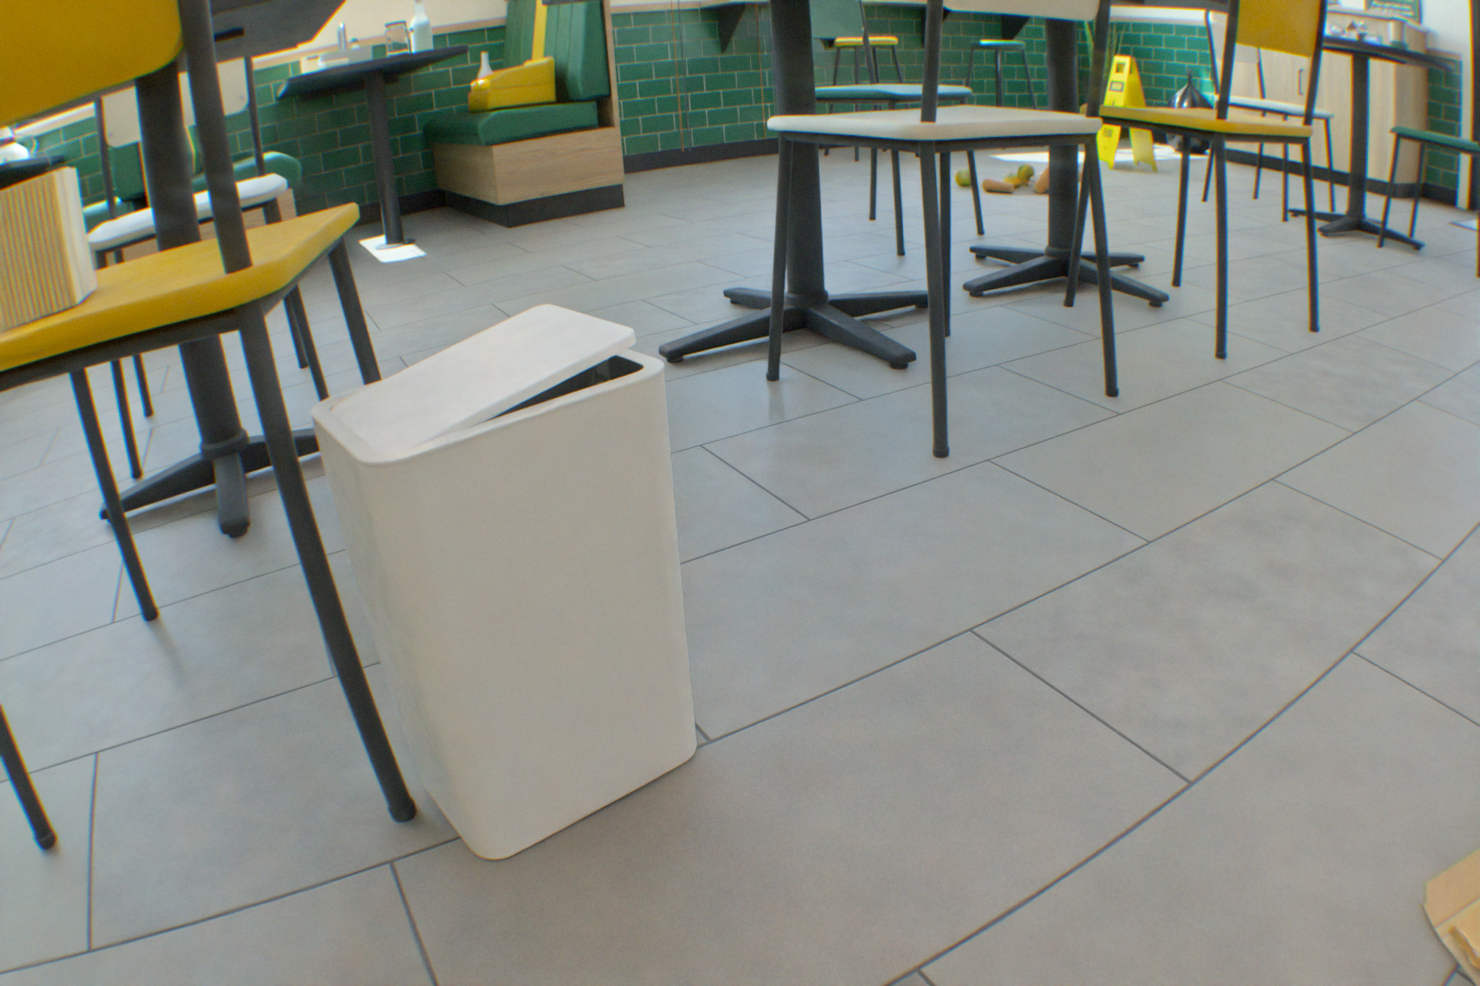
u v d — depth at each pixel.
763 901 0.659
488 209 3.701
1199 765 0.736
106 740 0.831
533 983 0.595
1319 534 1.061
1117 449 1.325
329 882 0.677
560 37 3.532
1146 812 0.697
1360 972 0.509
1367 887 0.577
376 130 3.257
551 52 3.638
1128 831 0.682
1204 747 0.755
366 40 3.880
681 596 0.737
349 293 0.926
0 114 0.452
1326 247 2.713
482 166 3.517
